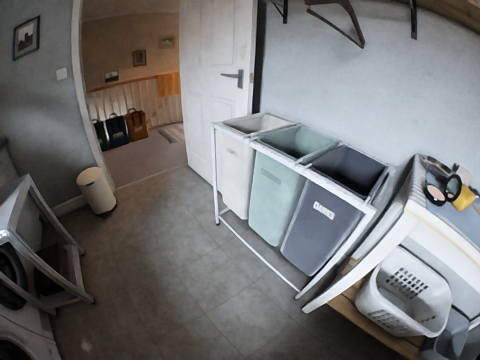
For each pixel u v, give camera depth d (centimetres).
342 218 50.6
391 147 58.6
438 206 24.8
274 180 70.1
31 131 75.6
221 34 84.9
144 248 108.6
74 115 97.9
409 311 47.5
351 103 66.1
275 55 84.6
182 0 92.6
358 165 68.5
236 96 98.5
